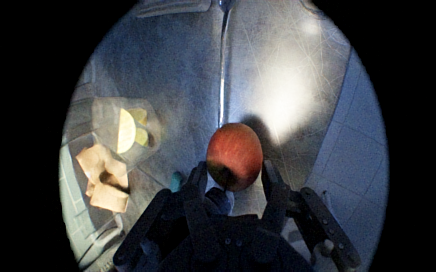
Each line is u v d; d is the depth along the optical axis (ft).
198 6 0.438
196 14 0.505
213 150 0.442
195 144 0.732
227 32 0.481
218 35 0.499
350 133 2.476
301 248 2.906
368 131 2.294
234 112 0.575
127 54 0.755
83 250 1.668
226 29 0.478
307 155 0.497
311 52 0.388
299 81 0.433
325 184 3.018
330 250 0.237
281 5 0.376
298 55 0.408
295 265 0.221
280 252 0.241
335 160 2.766
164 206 0.344
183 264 0.233
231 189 0.493
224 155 0.424
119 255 0.235
